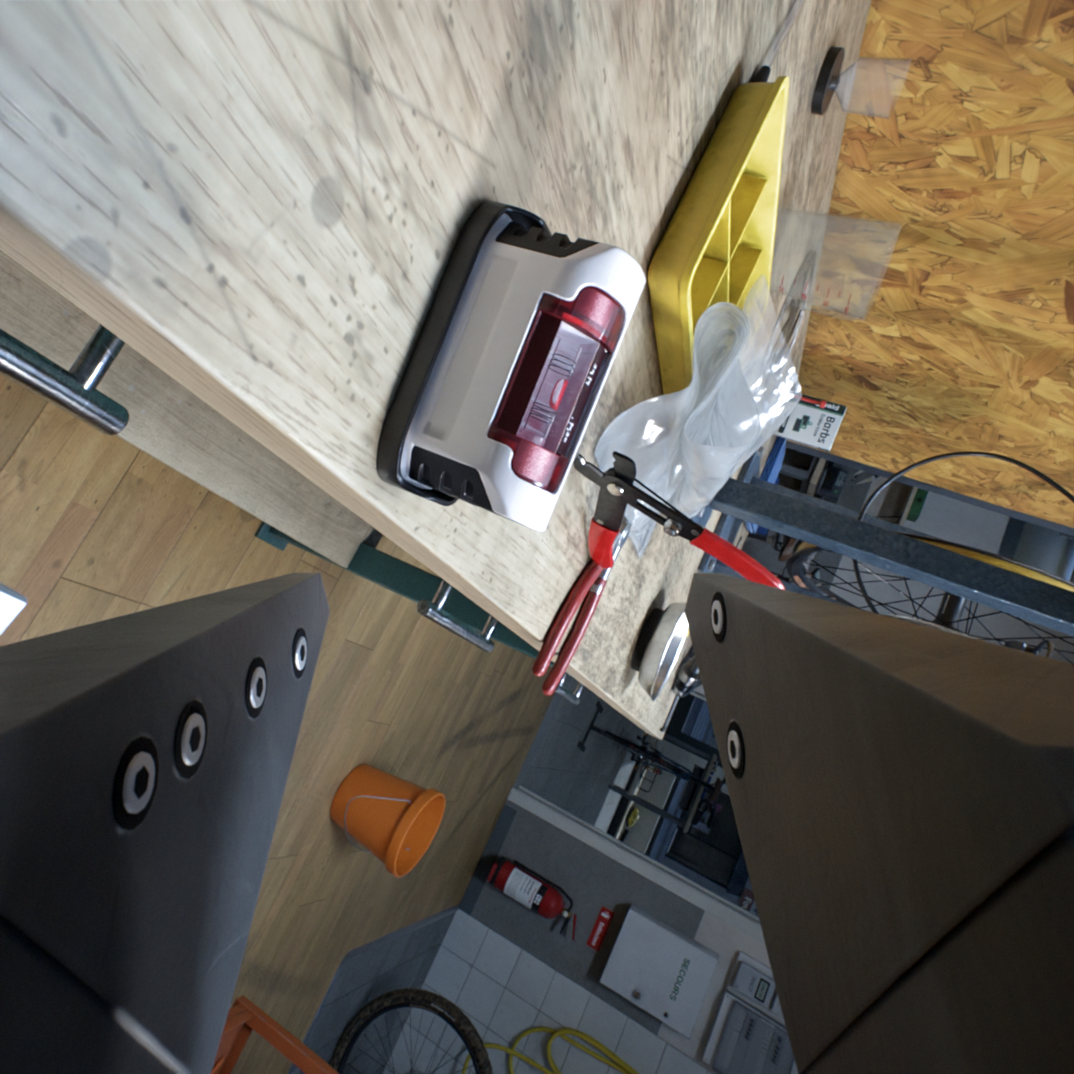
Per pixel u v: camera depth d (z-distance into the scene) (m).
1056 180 0.702
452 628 0.596
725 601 0.119
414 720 2.589
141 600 1.327
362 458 0.213
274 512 1.222
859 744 0.074
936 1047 0.063
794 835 0.091
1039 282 0.810
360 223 0.179
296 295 0.169
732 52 0.371
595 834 3.940
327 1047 2.966
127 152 0.124
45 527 1.115
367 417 0.208
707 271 0.434
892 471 1.328
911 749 0.065
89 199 0.122
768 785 0.100
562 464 0.221
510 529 0.333
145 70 0.123
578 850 3.935
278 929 2.237
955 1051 0.061
